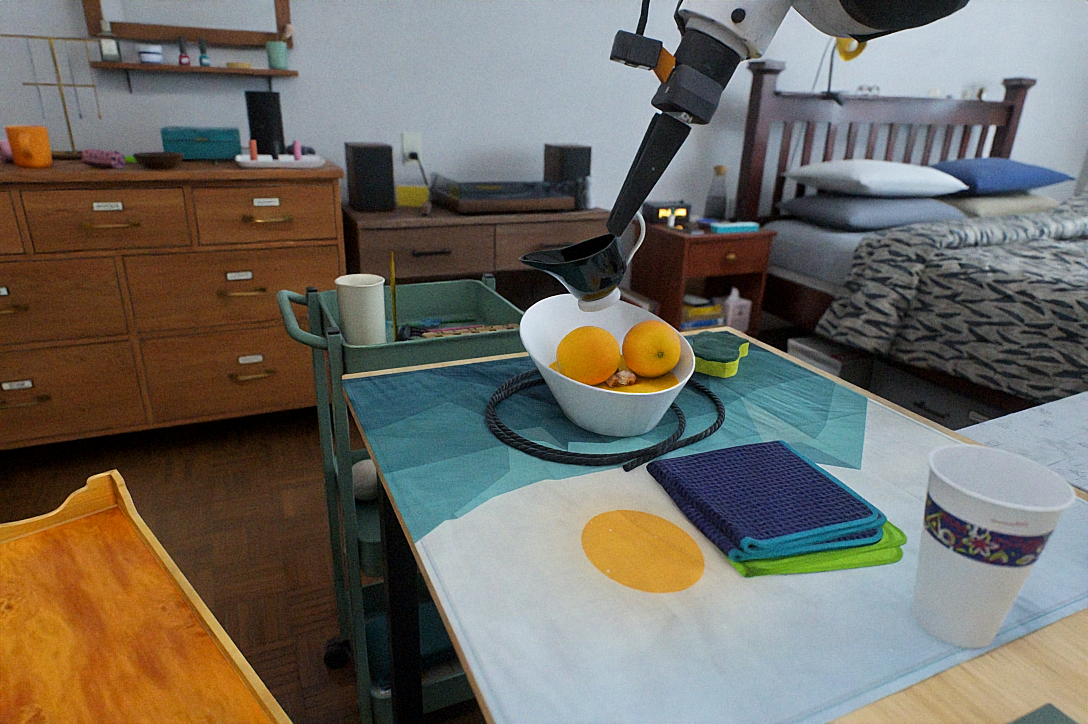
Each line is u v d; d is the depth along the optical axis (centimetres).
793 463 65.4
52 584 76.8
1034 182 308.9
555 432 73.4
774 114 289.8
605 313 84.4
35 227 172.9
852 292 249.7
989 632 45.3
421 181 254.7
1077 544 57.5
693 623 47.2
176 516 183.3
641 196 65.6
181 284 191.3
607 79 271.1
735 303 287.7
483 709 42.9
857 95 297.8
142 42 205.9
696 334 105.9
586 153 251.3
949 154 365.5
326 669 136.8
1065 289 195.2
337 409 94.9
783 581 51.7
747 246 274.9
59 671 65.6
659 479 63.4
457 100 249.9
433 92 245.5
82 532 85.8
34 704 62.1
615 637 45.8
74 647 68.4
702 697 41.4
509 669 42.9
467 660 43.5
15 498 188.6
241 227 192.6
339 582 130.4
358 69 232.8
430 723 125.8
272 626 147.1
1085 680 43.8
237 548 171.5
